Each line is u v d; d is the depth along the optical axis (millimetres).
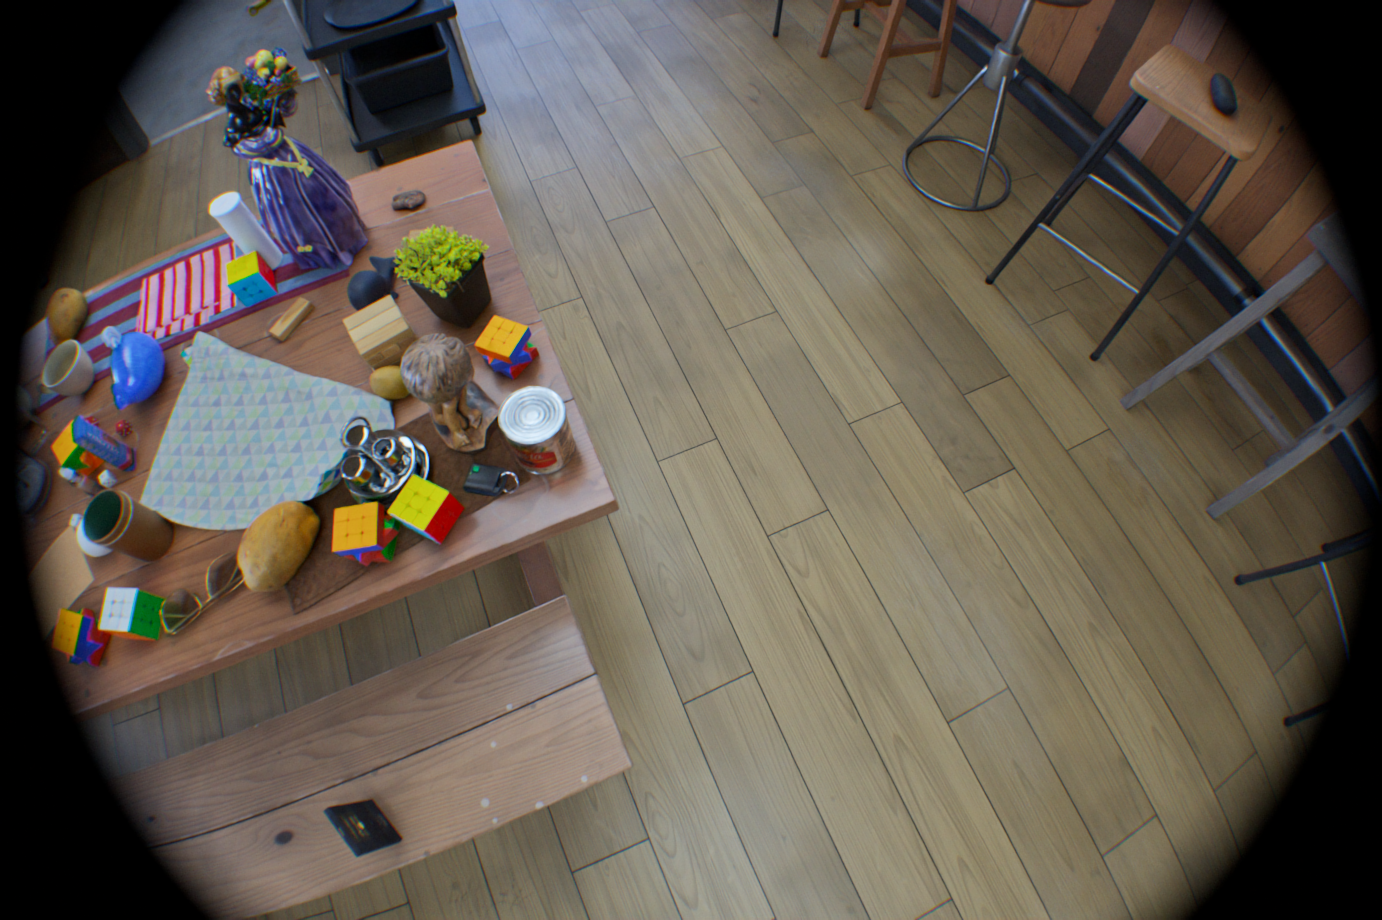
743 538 1519
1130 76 1866
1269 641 1387
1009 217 2045
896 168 2145
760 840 1220
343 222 892
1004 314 1849
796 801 1255
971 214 2046
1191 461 1625
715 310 1842
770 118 2265
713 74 2396
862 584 1469
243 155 729
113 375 771
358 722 910
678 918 1151
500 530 747
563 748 902
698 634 1414
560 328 1807
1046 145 2241
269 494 760
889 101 2333
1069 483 1593
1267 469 1354
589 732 913
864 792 1262
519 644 972
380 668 1367
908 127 2258
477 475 763
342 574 715
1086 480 1597
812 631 1419
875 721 1329
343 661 1371
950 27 2082
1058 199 1569
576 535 1519
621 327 1811
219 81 658
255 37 2661
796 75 2402
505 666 956
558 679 948
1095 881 1161
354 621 1414
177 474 774
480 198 1010
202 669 674
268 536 660
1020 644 1403
